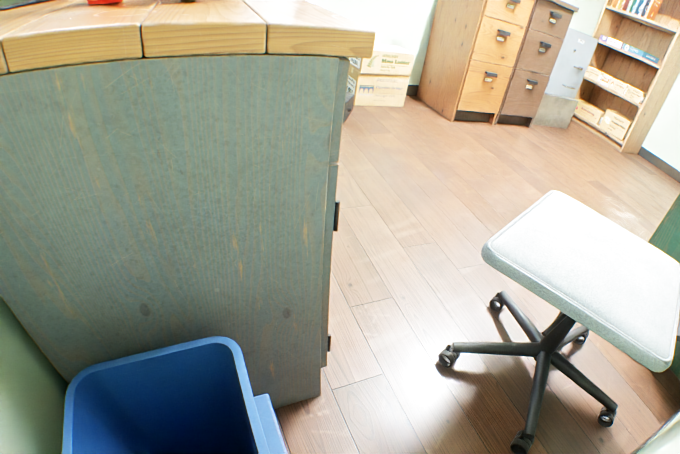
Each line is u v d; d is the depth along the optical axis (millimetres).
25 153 278
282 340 706
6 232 311
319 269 630
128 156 348
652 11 2734
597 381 1168
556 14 2292
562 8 2305
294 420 854
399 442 881
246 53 346
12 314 403
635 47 3199
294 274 608
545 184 2217
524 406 1038
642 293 739
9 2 377
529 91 2753
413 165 1964
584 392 1122
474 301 1303
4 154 265
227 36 322
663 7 2822
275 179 473
